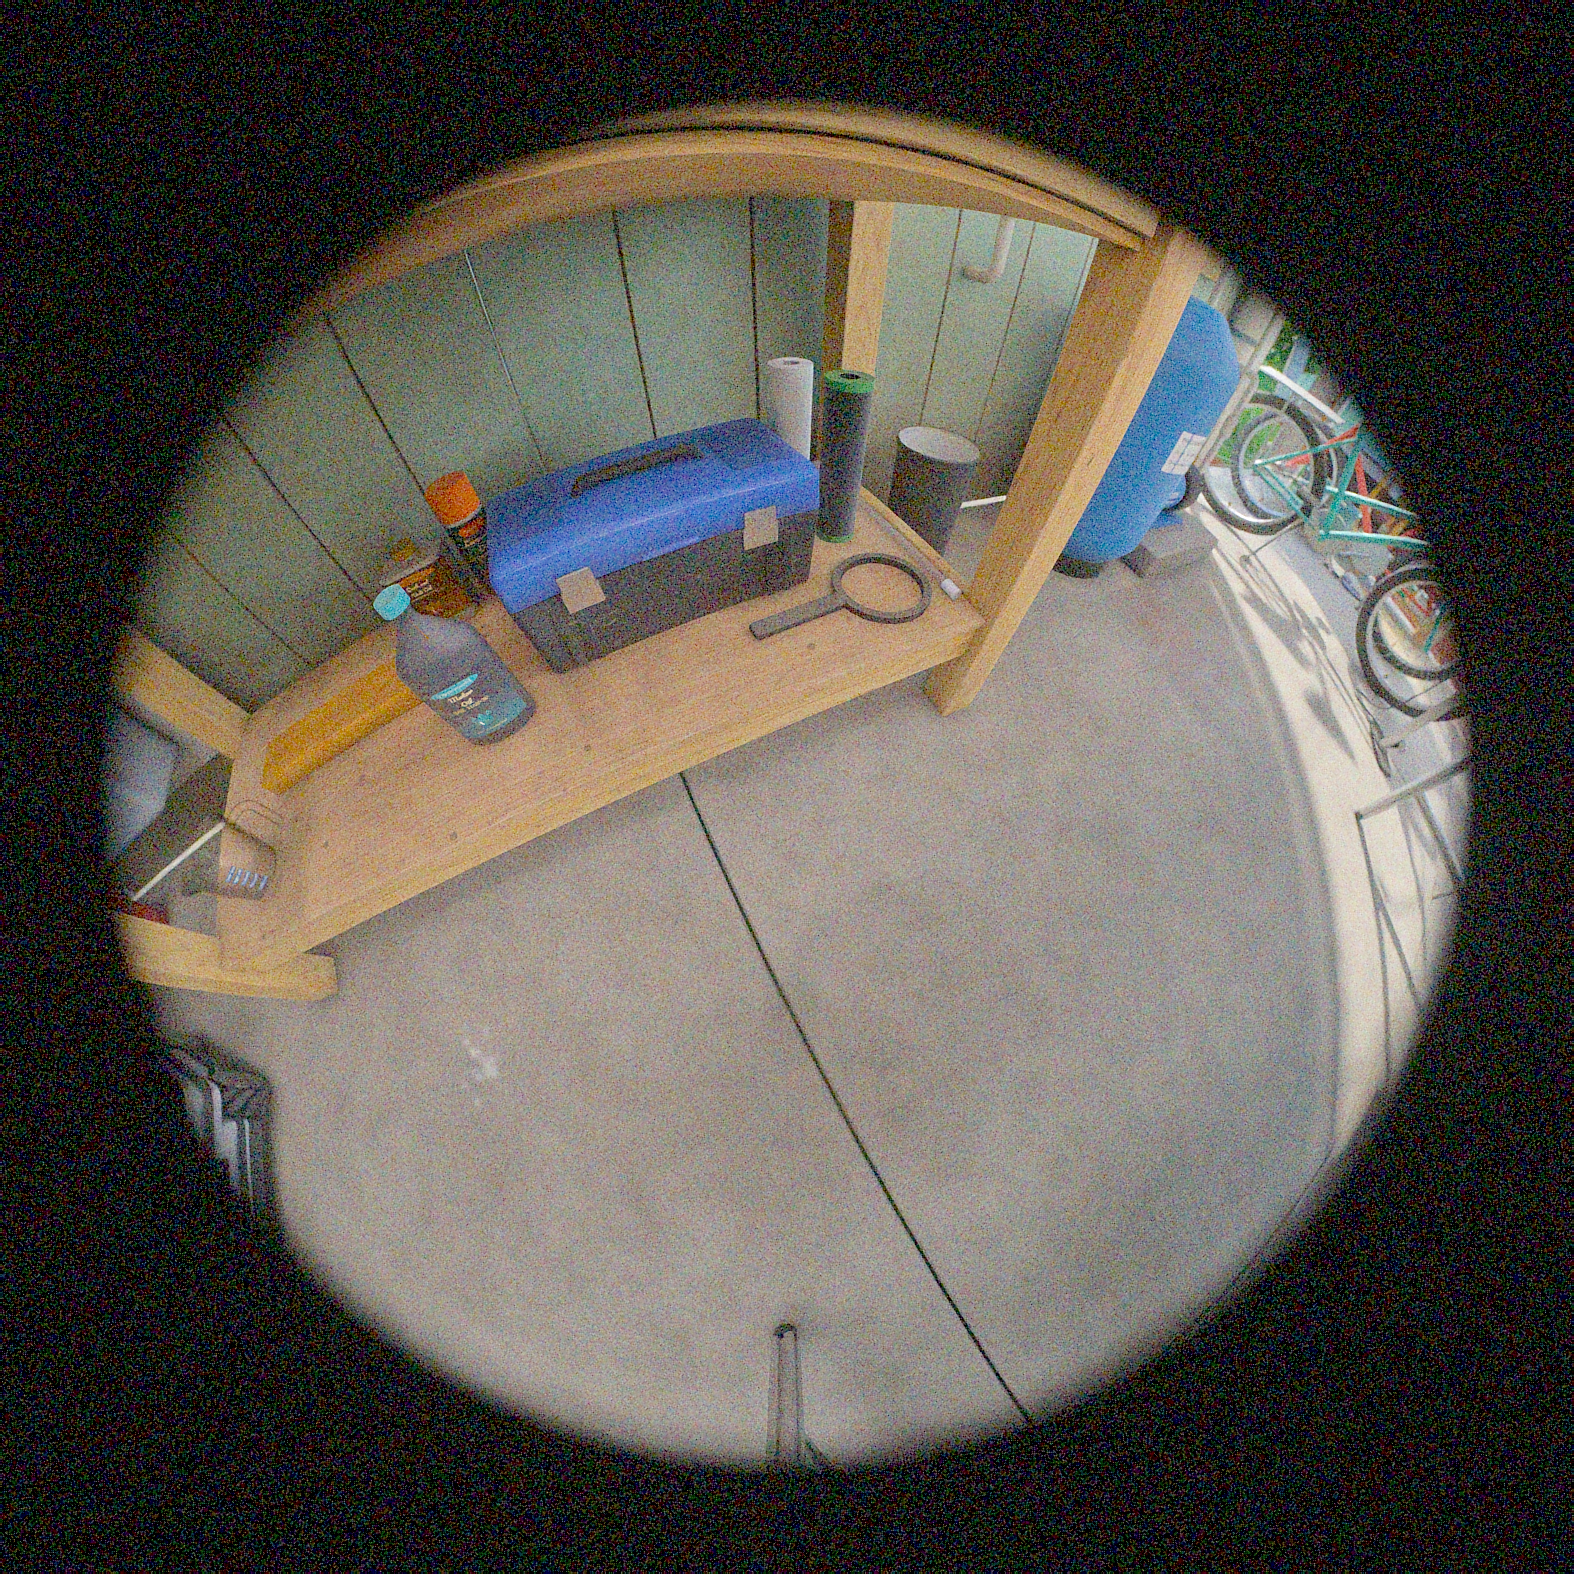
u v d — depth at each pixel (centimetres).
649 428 61.3
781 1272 42.9
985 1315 38.0
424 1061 53.1
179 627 35.5
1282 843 68.5
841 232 37.1
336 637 59.3
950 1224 45.4
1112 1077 53.1
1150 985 58.8
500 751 48.8
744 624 56.7
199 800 58.3
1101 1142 48.8
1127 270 17.6
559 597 43.2
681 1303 40.1
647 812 71.9
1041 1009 58.4
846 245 38.2
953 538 104.0
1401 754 80.4
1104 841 69.7
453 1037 55.3
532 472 58.1
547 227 28.3
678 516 42.1
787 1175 49.4
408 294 26.8
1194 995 57.3
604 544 40.8
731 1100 53.9
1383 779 75.9
